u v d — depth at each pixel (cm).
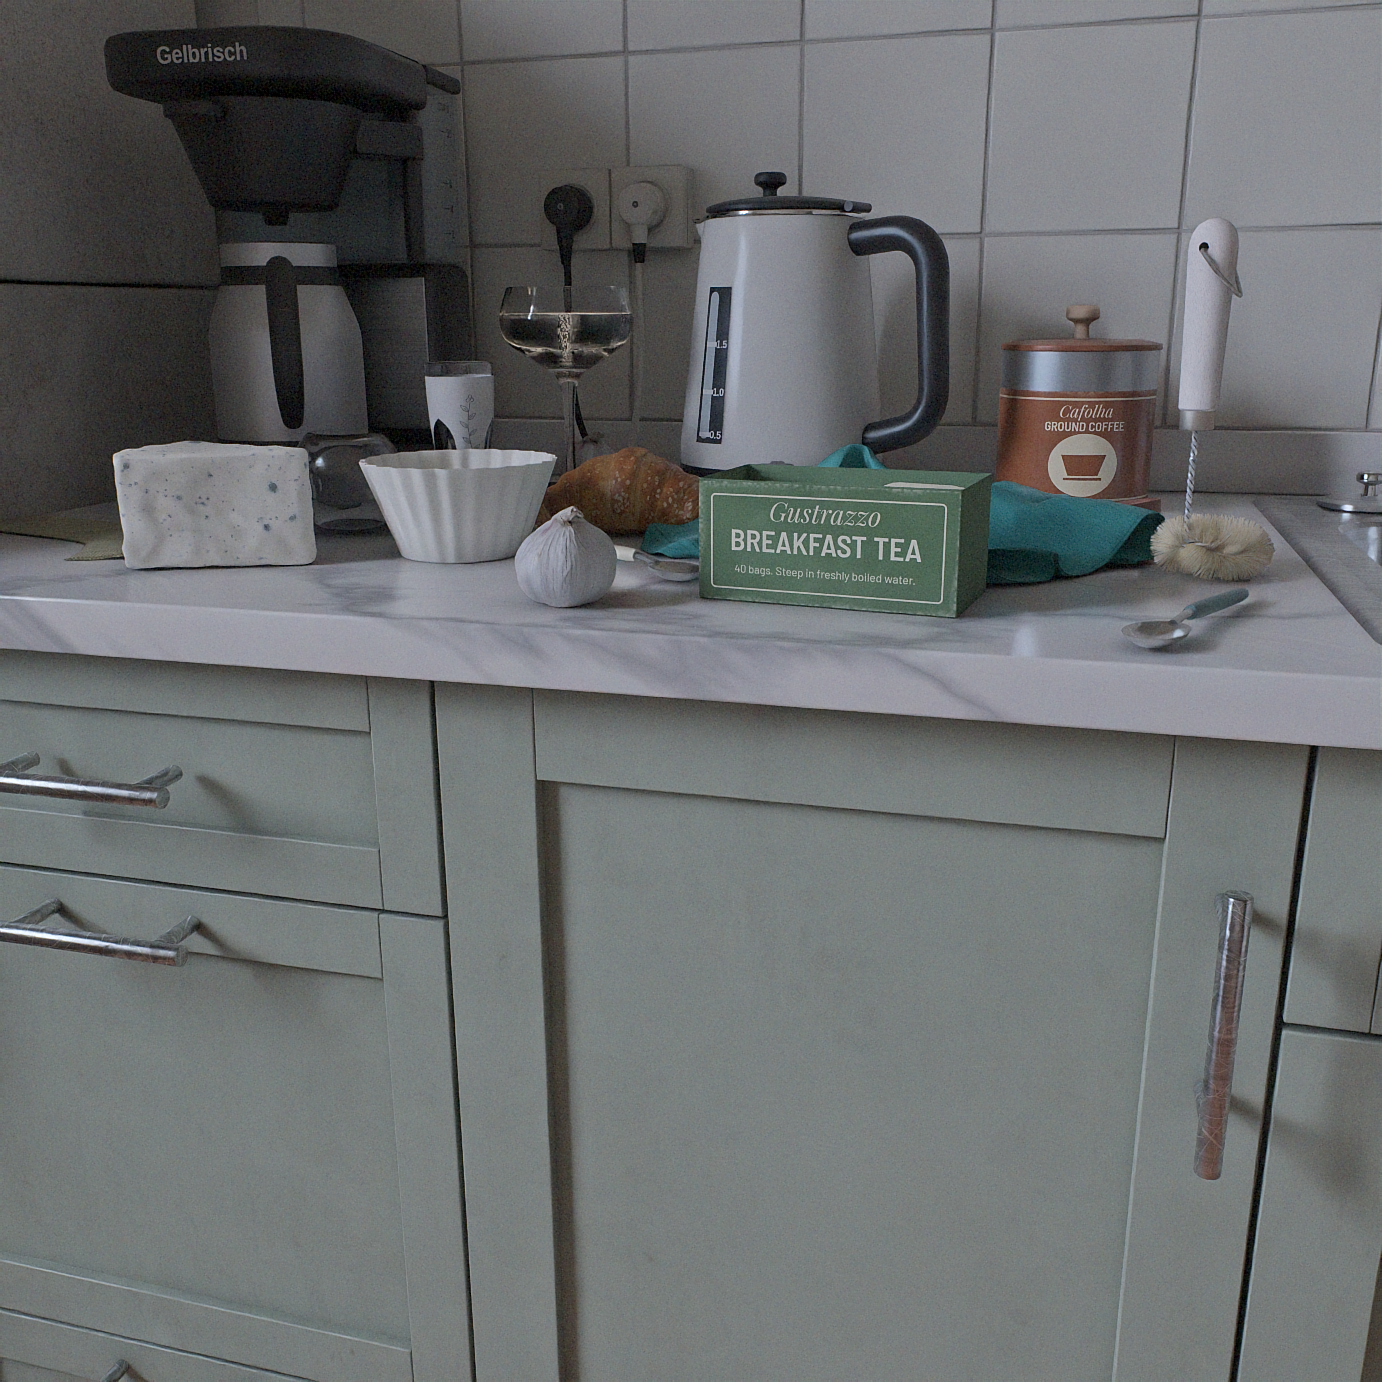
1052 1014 64.8
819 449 95.4
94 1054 83.3
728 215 94.2
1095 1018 64.3
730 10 109.8
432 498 76.7
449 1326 80.0
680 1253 74.8
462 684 68.1
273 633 66.7
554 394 122.8
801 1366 74.6
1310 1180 62.6
